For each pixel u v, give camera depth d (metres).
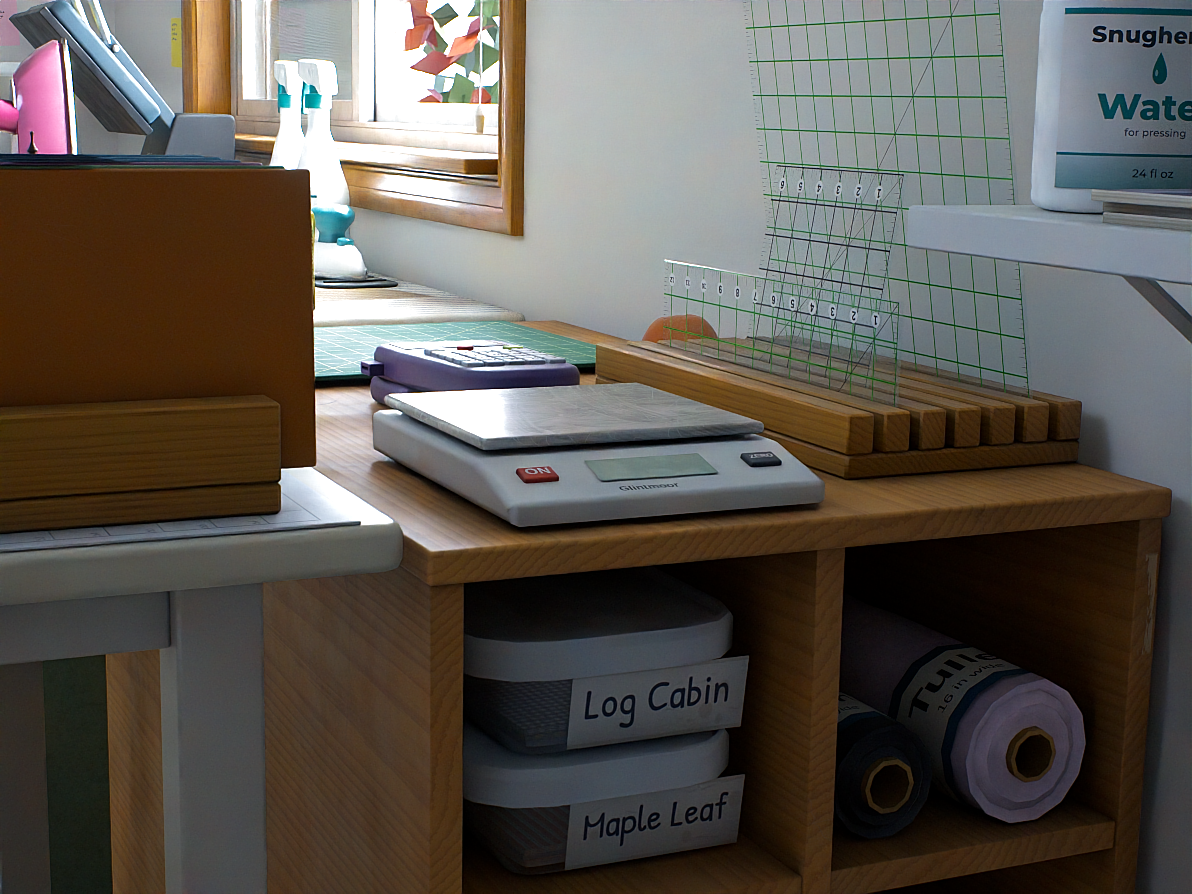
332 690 1.114
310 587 1.145
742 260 1.623
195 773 0.960
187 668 0.949
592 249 1.901
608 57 1.842
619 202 1.838
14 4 3.964
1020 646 1.245
